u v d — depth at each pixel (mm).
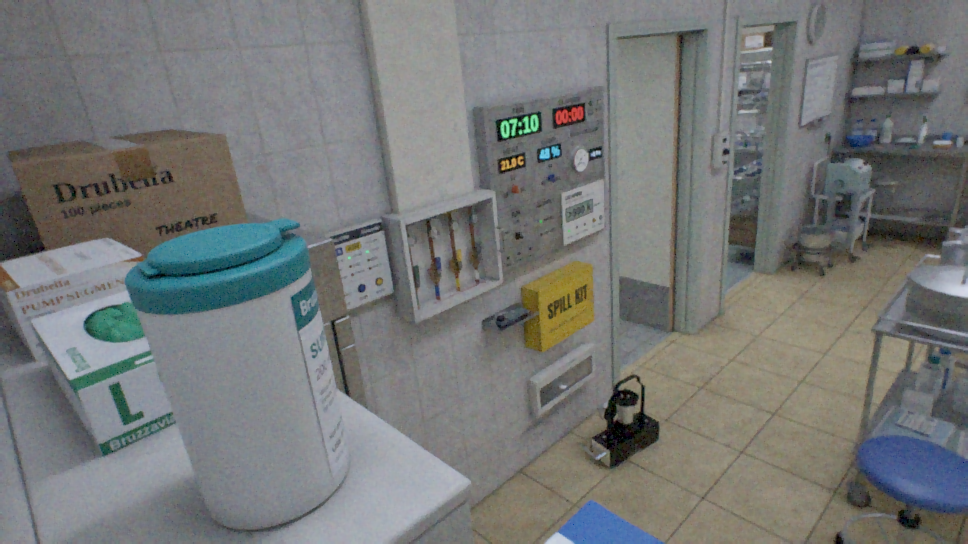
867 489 2553
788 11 4066
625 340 4050
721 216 3969
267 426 349
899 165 5358
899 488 1790
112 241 798
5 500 429
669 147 3653
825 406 3132
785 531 2380
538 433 2929
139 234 988
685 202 3734
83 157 915
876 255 5072
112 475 444
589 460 2901
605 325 3181
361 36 1811
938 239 5286
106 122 1388
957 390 2518
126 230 974
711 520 2469
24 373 631
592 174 2716
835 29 4801
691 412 3194
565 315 2704
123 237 973
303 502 377
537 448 2949
